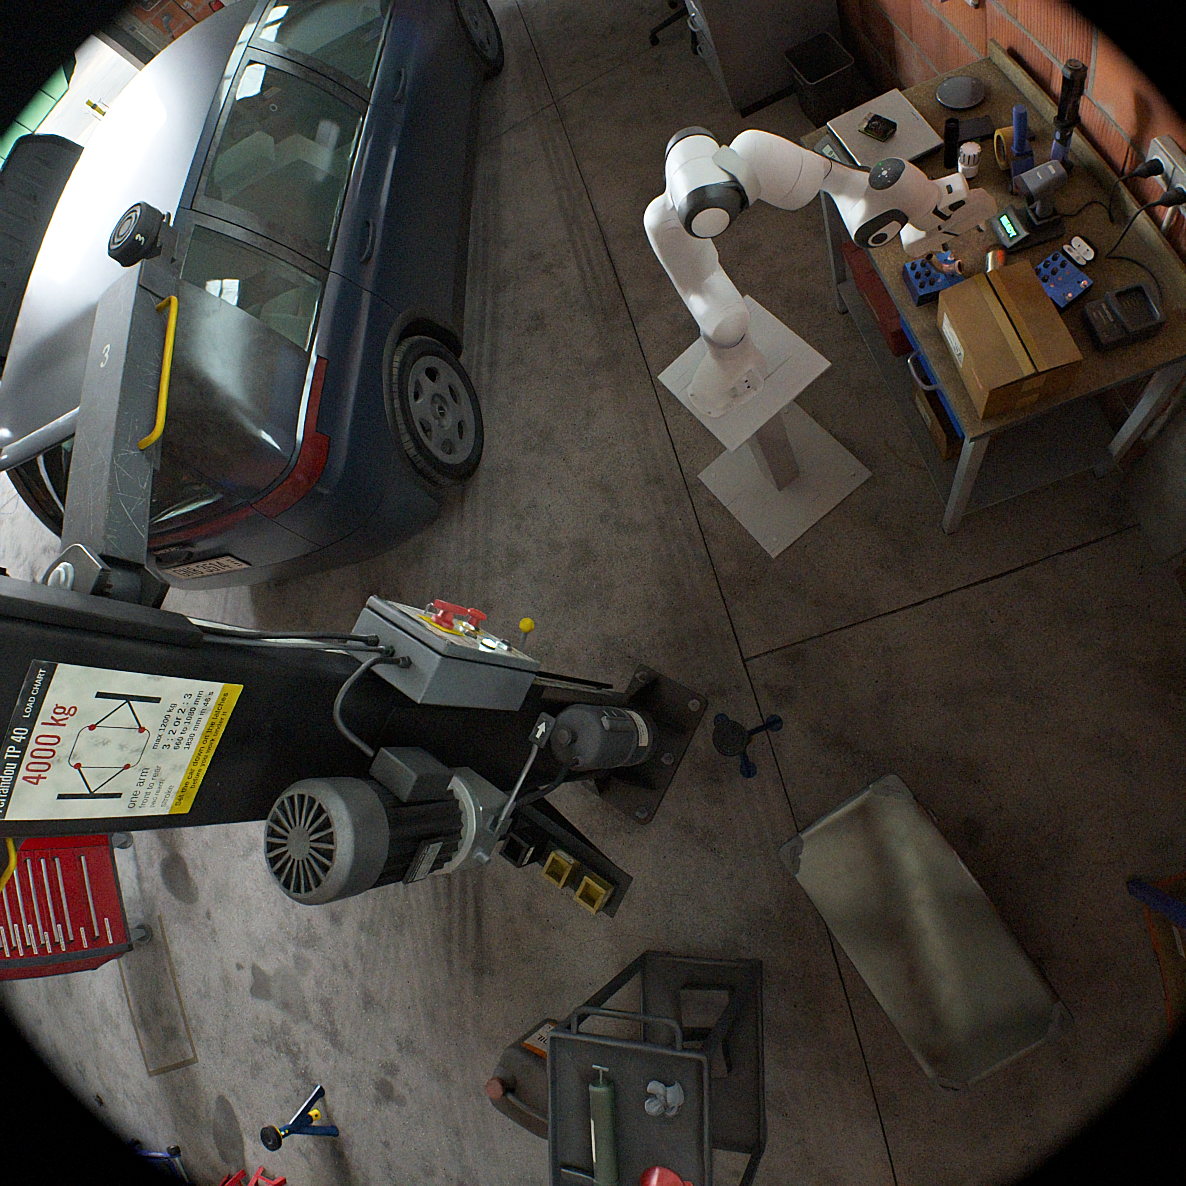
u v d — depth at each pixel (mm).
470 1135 2301
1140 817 1723
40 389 2024
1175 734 1732
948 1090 1481
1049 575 1982
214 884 3128
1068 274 1323
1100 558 1928
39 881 2824
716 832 2224
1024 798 1871
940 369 1438
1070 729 1861
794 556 2335
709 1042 1387
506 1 3908
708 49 2691
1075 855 1774
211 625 891
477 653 1073
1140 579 1865
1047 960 1734
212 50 2141
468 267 3372
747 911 2122
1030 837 1838
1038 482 1879
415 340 2610
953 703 2018
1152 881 1666
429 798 950
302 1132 2434
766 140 1033
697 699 2336
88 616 652
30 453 1958
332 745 1026
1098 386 1288
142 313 968
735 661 2334
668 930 2209
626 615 2548
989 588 2049
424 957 2560
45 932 2702
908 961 1610
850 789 2084
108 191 2112
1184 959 1423
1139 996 1594
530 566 2782
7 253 3700
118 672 682
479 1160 2261
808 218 2624
